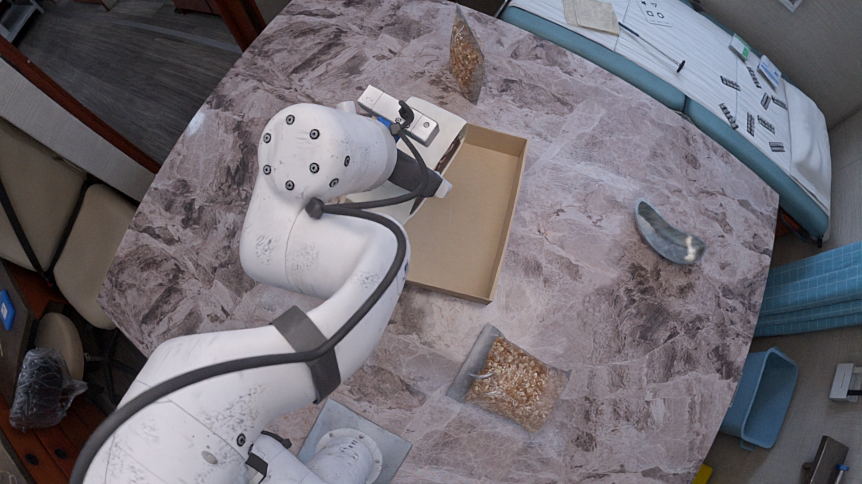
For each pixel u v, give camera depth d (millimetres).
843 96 867
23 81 552
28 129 644
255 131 828
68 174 1143
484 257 754
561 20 1010
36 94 621
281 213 290
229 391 191
